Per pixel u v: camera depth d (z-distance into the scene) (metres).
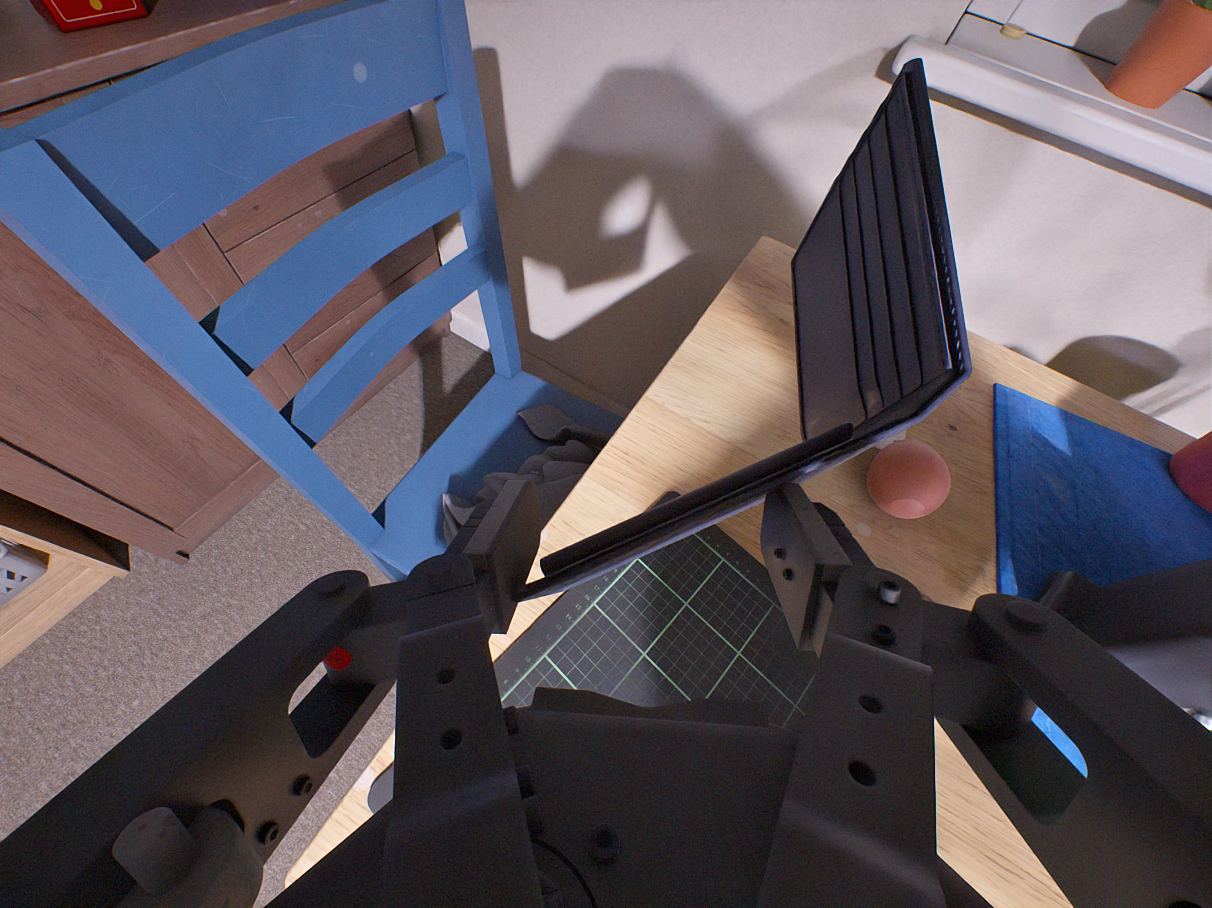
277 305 0.392
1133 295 0.552
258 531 1.079
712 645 0.328
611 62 0.673
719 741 0.054
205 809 0.056
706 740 0.054
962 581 0.378
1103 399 0.511
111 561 0.979
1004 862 0.285
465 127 0.481
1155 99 0.455
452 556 0.089
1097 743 0.052
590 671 0.310
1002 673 0.066
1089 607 0.348
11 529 0.771
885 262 0.141
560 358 1.273
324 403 0.476
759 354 0.482
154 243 0.302
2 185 0.227
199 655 0.941
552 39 0.693
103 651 0.925
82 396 0.688
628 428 0.416
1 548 0.816
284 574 1.038
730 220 0.749
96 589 0.976
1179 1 0.412
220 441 0.930
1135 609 0.312
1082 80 0.481
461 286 0.599
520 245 1.042
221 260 0.750
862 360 0.151
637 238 0.867
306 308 0.422
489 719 0.051
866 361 0.148
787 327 0.508
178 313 0.319
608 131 0.750
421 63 0.418
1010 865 0.284
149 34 0.551
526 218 0.975
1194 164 0.429
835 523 0.102
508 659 0.308
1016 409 0.480
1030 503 0.421
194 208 0.316
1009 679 0.066
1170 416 0.619
